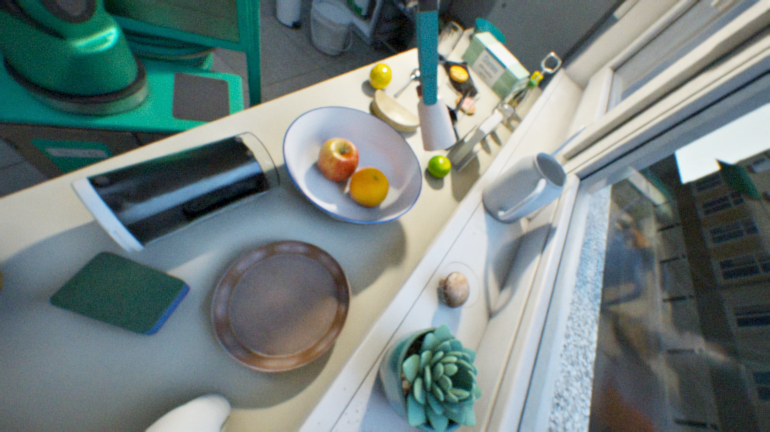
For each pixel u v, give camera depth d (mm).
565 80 1005
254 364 312
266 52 1833
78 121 476
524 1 1599
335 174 461
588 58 978
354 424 242
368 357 273
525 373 258
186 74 609
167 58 672
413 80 785
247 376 321
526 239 448
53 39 396
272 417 314
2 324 261
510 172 417
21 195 310
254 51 665
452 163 677
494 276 397
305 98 569
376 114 635
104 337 286
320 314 382
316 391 343
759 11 352
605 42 929
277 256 393
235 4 558
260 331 343
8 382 248
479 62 958
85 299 271
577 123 661
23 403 246
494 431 226
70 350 272
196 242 363
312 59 2005
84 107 469
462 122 793
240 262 354
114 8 513
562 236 392
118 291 284
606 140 490
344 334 389
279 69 1812
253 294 359
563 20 1553
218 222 386
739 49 360
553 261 356
